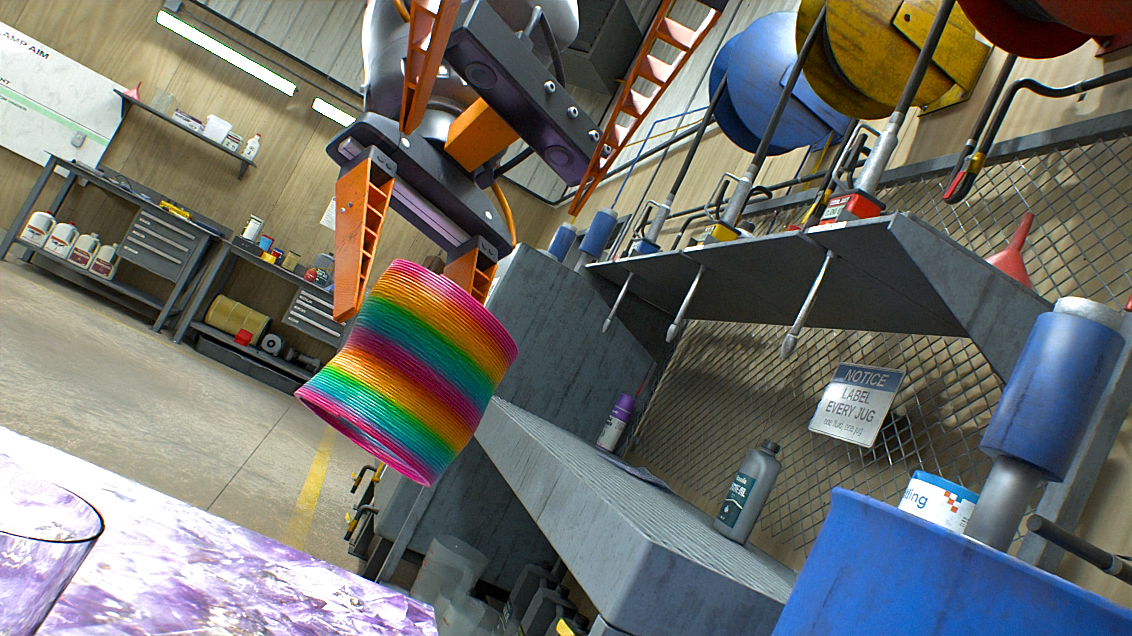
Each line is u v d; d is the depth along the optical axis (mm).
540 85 444
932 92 2074
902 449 1680
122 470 3096
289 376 7100
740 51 2561
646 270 2404
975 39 2082
